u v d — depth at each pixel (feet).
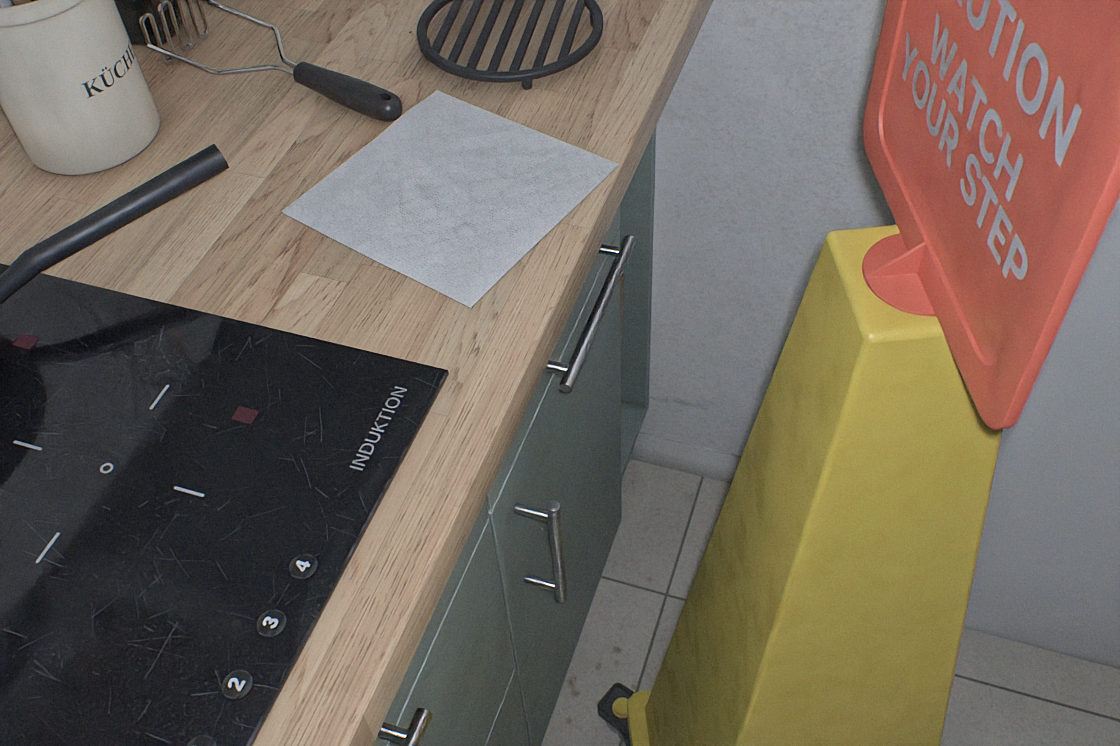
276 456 2.345
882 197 4.170
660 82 3.234
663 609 5.370
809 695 2.832
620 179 3.002
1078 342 3.703
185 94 3.297
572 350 3.457
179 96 3.291
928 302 1.994
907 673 2.796
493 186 2.941
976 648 5.165
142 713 1.971
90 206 2.963
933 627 2.651
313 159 3.059
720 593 3.124
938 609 2.597
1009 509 4.472
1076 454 4.106
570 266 2.726
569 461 3.772
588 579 4.641
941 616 2.620
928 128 1.946
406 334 2.596
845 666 2.745
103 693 1.999
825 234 4.397
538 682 4.098
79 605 2.123
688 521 5.701
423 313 2.640
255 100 3.260
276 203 2.938
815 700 2.853
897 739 3.047
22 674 2.031
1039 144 1.538
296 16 3.564
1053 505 4.364
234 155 3.086
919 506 2.309
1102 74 1.357
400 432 2.374
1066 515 4.383
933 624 2.642
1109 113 1.333
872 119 2.217
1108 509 4.275
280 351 2.548
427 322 2.619
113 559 2.190
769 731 2.951
